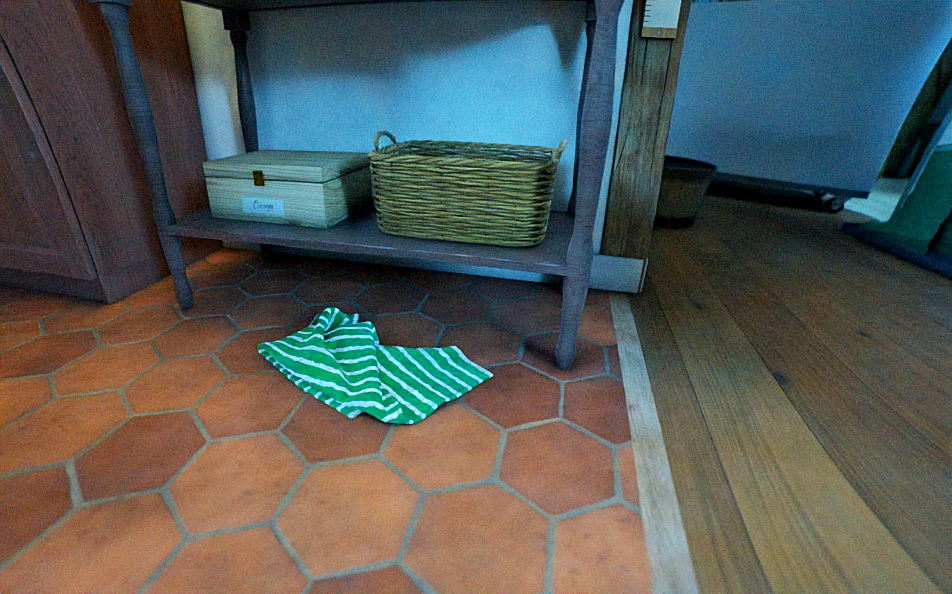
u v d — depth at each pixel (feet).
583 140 1.991
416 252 2.422
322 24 3.196
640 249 3.352
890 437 1.995
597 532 1.550
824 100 5.939
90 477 1.678
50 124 2.561
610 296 3.436
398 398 2.237
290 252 4.092
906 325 3.073
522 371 2.507
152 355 2.506
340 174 2.803
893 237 4.774
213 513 1.563
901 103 5.543
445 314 3.112
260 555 1.423
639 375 2.463
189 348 2.597
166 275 3.583
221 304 3.150
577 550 1.483
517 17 2.892
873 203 7.354
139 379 2.287
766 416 2.132
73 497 1.591
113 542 1.434
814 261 4.358
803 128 6.187
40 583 1.318
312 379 2.266
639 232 3.300
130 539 1.446
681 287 3.635
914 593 1.362
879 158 5.833
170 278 3.556
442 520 1.598
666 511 1.618
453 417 2.141
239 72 3.280
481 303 3.281
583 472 1.823
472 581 1.377
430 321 3.015
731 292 3.565
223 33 3.391
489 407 2.215
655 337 2.871
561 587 1.358
